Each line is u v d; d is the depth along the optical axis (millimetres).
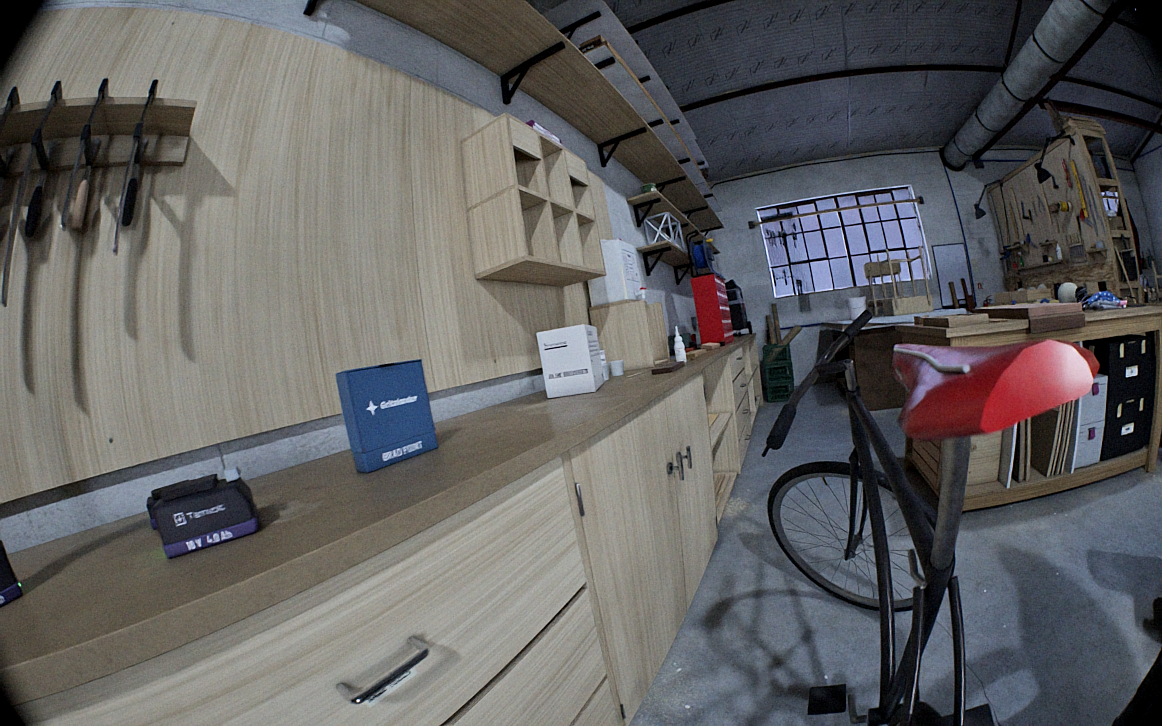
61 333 169
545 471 539
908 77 2369
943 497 205
